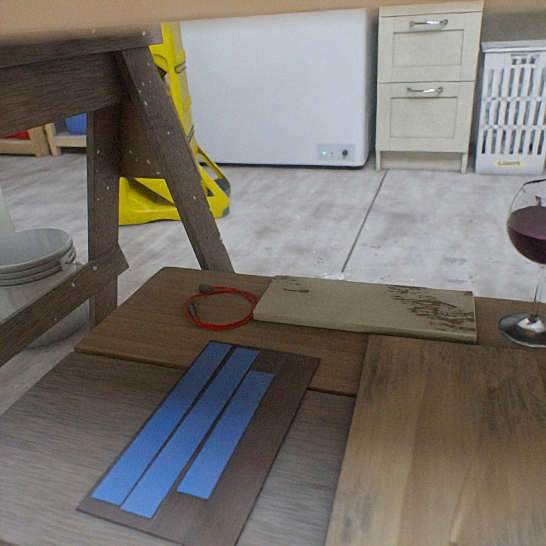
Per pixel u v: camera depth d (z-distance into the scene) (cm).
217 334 78.7
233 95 239.3
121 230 189.7
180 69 177.2
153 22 11.7
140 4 11.6
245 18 11.1
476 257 152.0
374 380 64.1
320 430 59.4
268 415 61.6
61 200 227.5
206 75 238.9
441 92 211.9
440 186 212.3
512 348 71.1
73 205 220.0
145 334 80.0
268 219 190.5
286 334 77.6
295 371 68.9
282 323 80.4
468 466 51.4
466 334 71.8
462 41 201.7
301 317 78.7
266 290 86.7
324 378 67.8
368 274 146.5
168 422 61.4
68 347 122.5
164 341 77.9
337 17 210.2
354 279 144.4
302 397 64.3
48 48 70.8
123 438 60.1
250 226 185.3
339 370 69.1
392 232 172.5
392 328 74.8
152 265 160.8
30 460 57.9
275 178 237.0
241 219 192.2
